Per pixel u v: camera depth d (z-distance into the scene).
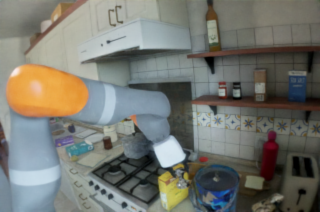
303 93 0.656
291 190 0.557
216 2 0.904
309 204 0.510
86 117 0.436
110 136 1.640
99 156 1.372
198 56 0.888
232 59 0.937
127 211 0.934
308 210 0.516
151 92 0.580
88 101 0.416
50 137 0.402
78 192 1.559
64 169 1.596
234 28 0.888
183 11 0.987
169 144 0.652
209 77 1.054
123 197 0.912
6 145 3.375
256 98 0.779
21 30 2.191
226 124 1.057
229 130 1.053
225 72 0.983
